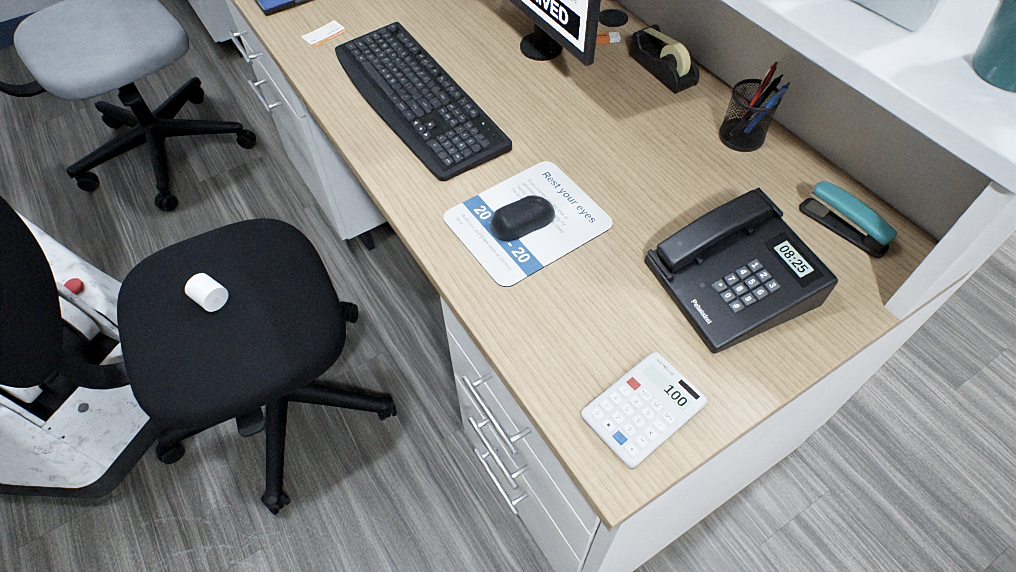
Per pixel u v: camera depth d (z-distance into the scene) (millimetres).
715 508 1518
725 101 1235
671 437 849
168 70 2544
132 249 2022
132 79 1831
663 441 833
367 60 1290
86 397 1430
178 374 1226
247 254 1389
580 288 988
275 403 1577
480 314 964
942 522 1512
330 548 1498
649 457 833
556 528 1143
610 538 891
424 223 1069
